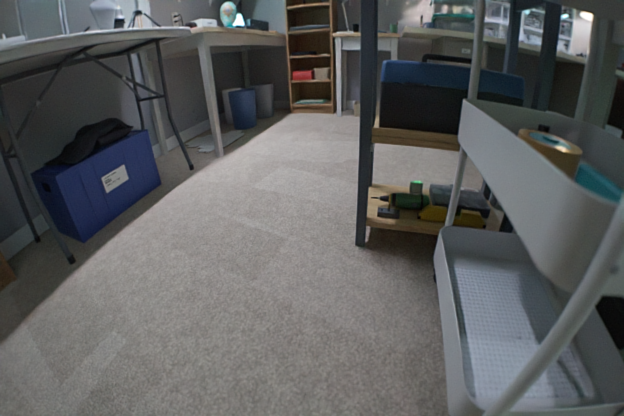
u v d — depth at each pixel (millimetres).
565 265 153
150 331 566
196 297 668
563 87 1720
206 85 1403
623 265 126
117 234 928
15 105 738
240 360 519
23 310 558
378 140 661
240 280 723
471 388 343
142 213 1063
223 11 1487
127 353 507
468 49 1681
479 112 347
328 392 459
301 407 436
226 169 1427
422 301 630
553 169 165
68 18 852
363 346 541
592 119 419
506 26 1846
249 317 616
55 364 442
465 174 1264
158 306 635
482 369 366
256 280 722
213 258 804
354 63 2478
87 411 374
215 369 498
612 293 139
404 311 610
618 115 1581
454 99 580
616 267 110
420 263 747
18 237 818
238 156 1597
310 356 527
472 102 450
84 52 799
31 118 660
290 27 2281
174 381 466
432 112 612
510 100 533
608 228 122
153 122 1668
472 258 599
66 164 784
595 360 301
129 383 446
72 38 609
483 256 596
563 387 299
